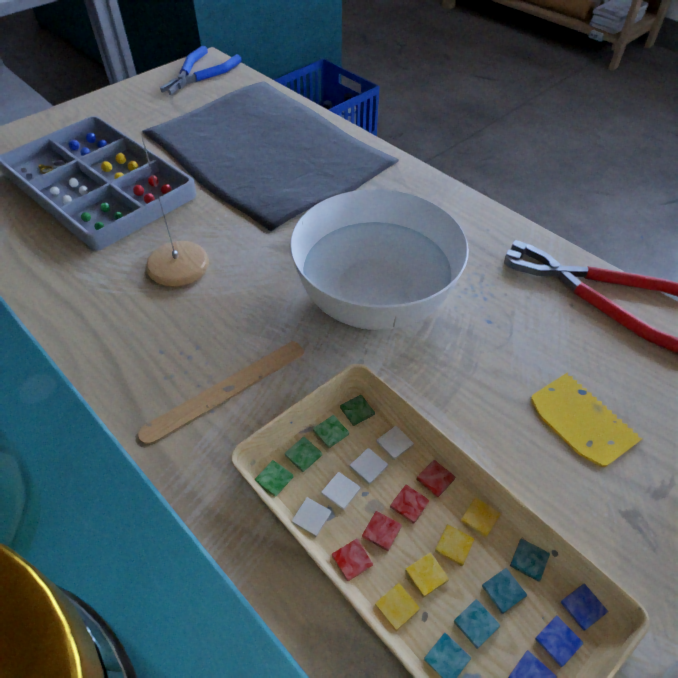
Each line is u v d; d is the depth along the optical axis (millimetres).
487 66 2472
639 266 1679
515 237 600
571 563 377
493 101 2284
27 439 220
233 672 170
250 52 1927
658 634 360
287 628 362
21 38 2651
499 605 363
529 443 446
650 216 1826
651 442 446
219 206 633
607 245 1738
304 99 781
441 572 376
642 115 2215
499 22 2759
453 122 2184
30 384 236
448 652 346
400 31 2696
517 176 1963
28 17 2800
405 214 550
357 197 545
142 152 672
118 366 493
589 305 538
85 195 615
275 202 630
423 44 2608
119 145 685
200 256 566
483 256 581
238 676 169
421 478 418
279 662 172
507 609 362
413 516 400
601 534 400
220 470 431
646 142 2096
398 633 357
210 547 395
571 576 377
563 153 2051
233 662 172
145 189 645
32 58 2523
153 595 184
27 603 84
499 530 398
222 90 797
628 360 497
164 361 497
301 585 379
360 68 2462
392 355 501
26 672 79
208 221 617
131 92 794
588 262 576
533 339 512
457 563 383
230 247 590
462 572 380
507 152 2055
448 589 373
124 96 787
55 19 2529
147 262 562
